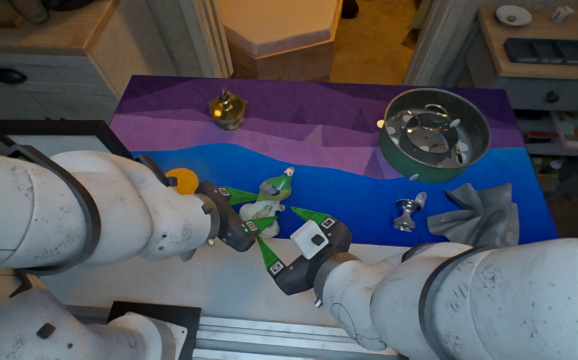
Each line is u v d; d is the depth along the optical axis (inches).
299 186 30.39
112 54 38.26
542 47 37.21
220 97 31.51
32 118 45.67
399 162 29.54
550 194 60.52
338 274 14.49
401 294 9.53
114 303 23.68
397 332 9.58
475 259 7.74
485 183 30.12
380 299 10.41
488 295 6.63
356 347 22.08
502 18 39.88
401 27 89.69
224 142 33.23
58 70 36.77
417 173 29.09
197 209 15.75
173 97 36.67
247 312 24.86
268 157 32.16
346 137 33.22
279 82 37.53
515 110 52.27
